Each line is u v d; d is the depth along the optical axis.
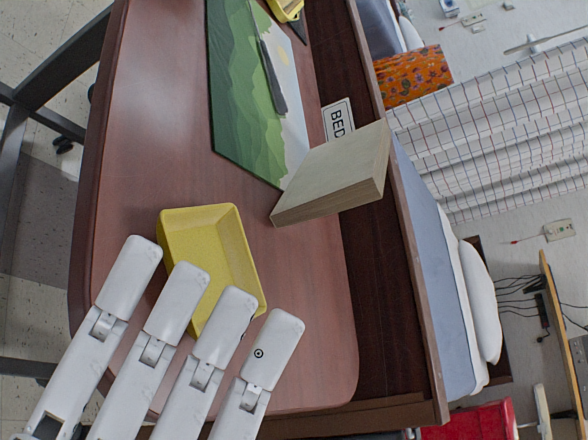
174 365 0.253
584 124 1.888
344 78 0.733
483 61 3.084
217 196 0.347
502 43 3.046
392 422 0.519
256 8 0.537
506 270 2.590
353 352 0.505
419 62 1.855
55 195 0.990
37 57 1.019
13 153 0.812
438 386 0.515
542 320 2.364
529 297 2.472
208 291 0.295
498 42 3.065
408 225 0.610
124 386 0.138
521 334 2.431
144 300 0.248
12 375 0.698
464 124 1.821
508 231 2.653
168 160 0.304
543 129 1.895
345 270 0.558
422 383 0.523
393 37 2.176
